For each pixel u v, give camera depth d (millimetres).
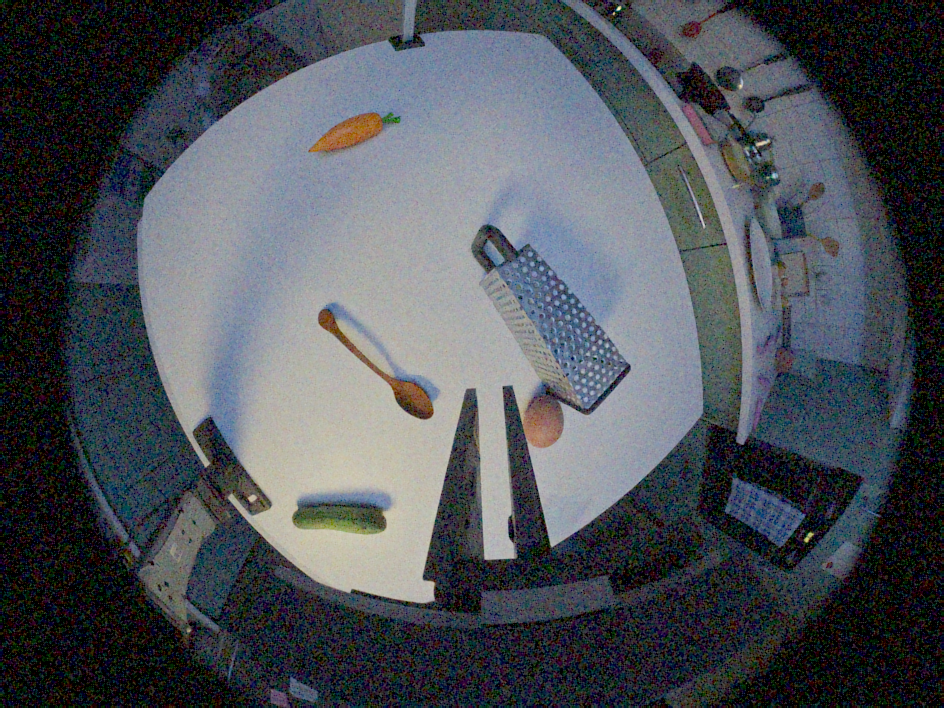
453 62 243
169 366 182
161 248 144
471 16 369
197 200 163
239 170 185
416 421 316
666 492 948
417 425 317
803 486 214
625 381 406
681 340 445
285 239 236
